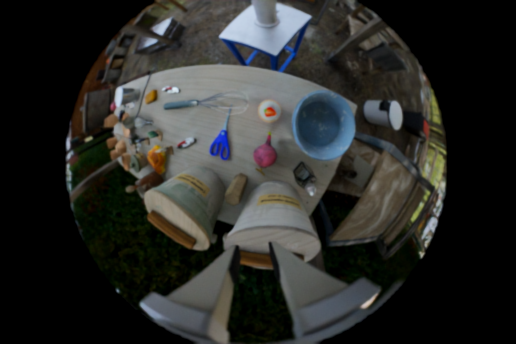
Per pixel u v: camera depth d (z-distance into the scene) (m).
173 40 0.624
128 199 0.579
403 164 0.266
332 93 0.244
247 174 0.461
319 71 0.831
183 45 0.795
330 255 0.615
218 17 0.612
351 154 0.891
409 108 0.576
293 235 0.219
